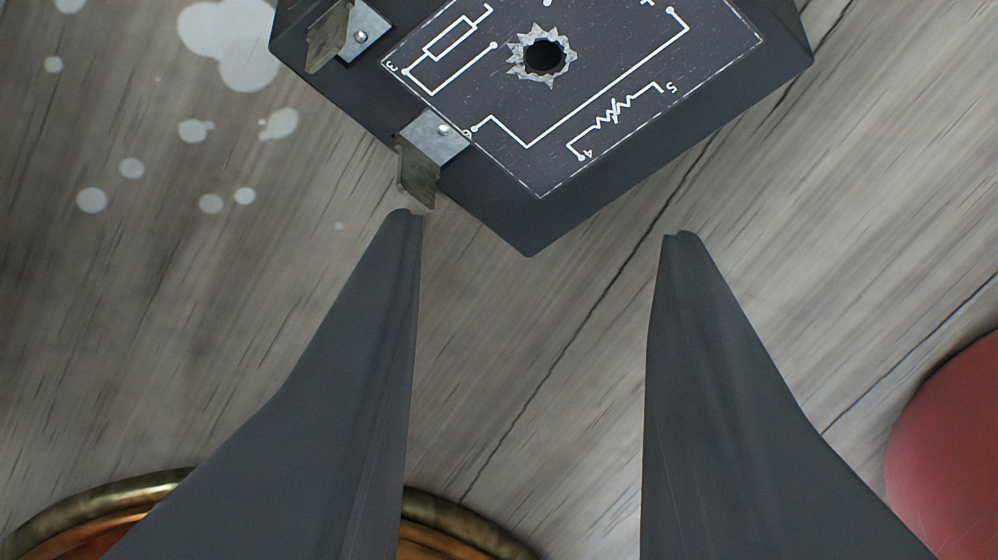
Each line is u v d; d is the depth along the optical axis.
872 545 0.076
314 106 0.194
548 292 0.221
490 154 0.176
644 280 0.219
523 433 0.246
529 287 0.220
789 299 0.223
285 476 0.077
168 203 0.206
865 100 0.194
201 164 0.201
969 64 0.190
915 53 0.189
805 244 0.214
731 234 0.212
